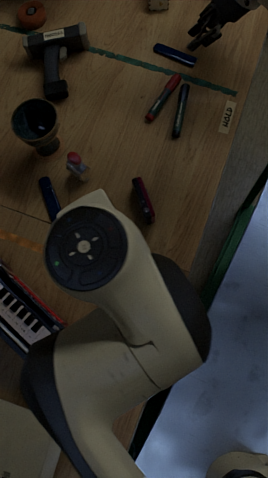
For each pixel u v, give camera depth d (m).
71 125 1.031
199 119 1.029
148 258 0.372
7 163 1.011
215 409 0.962
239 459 0.899
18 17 1.117
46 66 1.025
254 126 1.962
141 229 0.967
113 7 1.117
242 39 1.084
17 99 1.053
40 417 0.355
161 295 0.358
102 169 1.002
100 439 0.349
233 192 1.887
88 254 0.337
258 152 1.930
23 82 1.064
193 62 1.056
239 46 1.079
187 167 1.000
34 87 1.060
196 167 0.999
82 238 0.342
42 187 0.984
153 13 1.109
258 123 1.965
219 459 0.925
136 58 1.074
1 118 1.041
